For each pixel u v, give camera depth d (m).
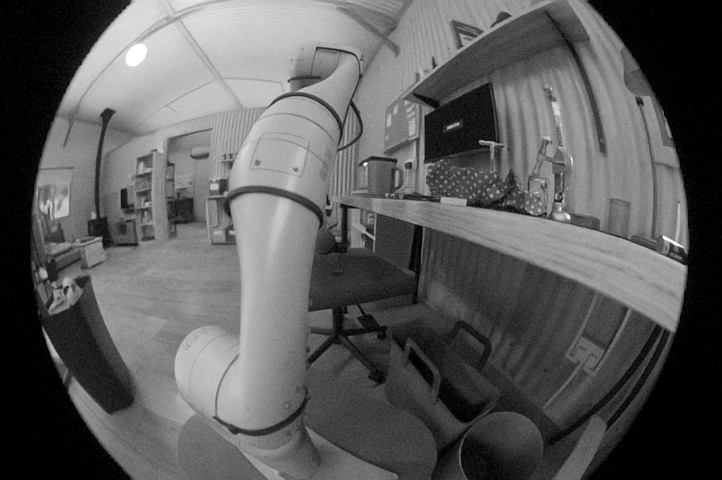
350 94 0.196
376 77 2.102
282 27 1.444
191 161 4.670
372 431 0.260
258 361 0.082
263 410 0.072
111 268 0.993
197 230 3.679
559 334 0.376
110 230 1.799
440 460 0.258
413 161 1.398
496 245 0.121
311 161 0.132
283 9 1.067
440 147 0.872
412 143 1.459
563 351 0.335
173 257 1.806
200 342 0.097
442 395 0.467
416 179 1.458
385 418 0.292
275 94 3.765
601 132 0.169
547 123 0.396
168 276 1.298
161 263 1.549
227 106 4.126
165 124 3.010
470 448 0.284
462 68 0.602
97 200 1.190
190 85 2.277
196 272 1.518
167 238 2.530
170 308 0.872
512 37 0.260
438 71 0.686
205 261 1.841
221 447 0.143
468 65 0.562
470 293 0.909
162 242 2.415
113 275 0.892
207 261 1.849
